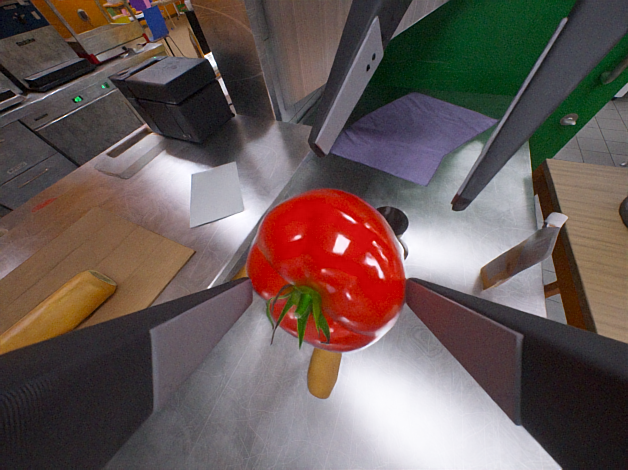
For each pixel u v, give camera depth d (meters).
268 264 0.091
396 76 0.979
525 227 0.477
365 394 0.339
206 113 0.524
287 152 0.490
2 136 1.211
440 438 0.303
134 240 0.378
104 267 0.352
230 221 0.388
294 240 0.082
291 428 0.325
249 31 0.431
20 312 0.320
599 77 0.720
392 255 0.084
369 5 0.085
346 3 0.377
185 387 0.369
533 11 0.677
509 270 0.347
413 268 0.449
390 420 0.319
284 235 0.083
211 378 0.373
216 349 0.398
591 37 0.055
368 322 0.082
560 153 1.828
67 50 1.446
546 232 0.317
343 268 0.078
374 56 0.094
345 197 0.093
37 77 1.302
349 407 0.332
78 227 0.411
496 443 0.295
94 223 0.413
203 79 0.492
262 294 0.096
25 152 1.299
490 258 0.445
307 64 0.484
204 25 0.460
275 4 0.422
